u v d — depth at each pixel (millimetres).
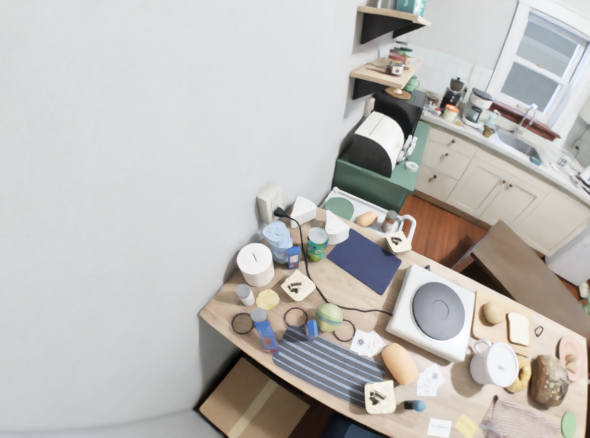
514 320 507
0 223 135
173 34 231
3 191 131
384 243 760
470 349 498
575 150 1137
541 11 744
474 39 1249
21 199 153
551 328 478
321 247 643
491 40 1166
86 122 194
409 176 1083
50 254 202
